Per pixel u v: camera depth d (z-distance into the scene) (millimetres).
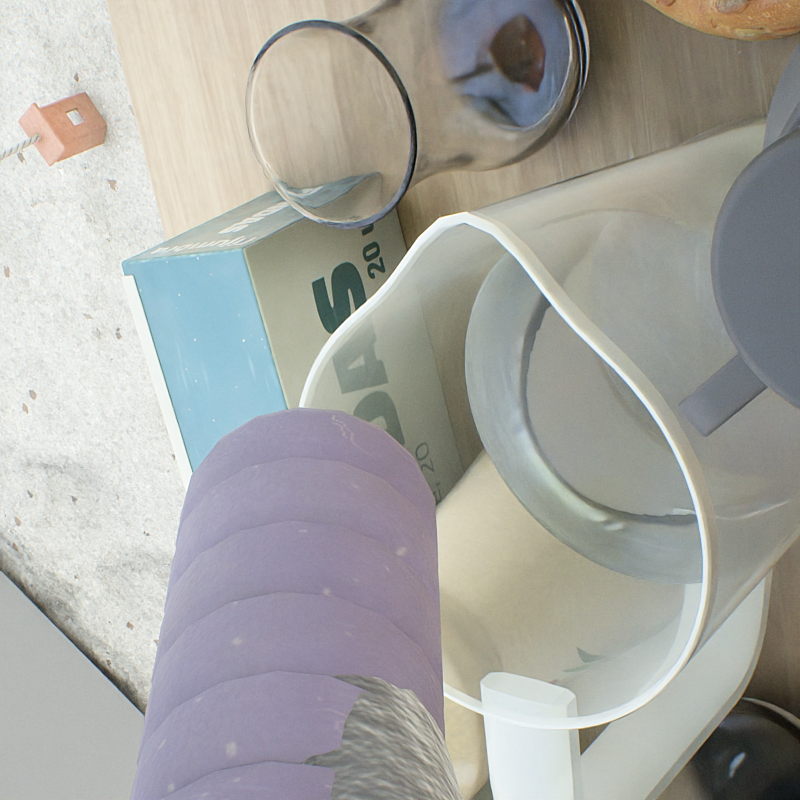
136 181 1721
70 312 1847
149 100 607
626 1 493
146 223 1736
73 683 2001
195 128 600
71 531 1983
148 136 614
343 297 545
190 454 559
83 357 1862
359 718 79
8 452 1993
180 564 94
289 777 75
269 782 74
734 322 264
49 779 1913
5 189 1831
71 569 2009
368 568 89
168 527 1889
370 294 555
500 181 539
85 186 1764
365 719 79
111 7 601
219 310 528
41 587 2054
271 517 92
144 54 601
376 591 88
